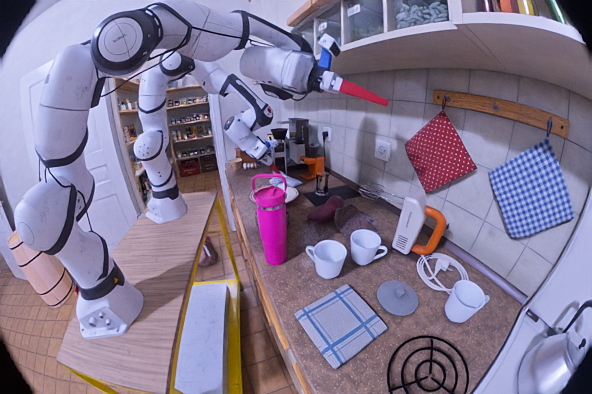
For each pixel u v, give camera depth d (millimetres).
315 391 262
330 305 416
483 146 416
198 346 814
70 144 205
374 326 363
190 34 256
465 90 418
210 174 3870
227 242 1202
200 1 1099
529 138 286
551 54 93
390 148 749
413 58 429
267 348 1040
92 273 282
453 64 388
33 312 683
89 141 1103
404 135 675
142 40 187
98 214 1322
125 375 234
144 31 181
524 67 200
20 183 819
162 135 668
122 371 239
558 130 198
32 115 642
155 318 381
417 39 285
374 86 742
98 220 1334
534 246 301
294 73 329
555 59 94
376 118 783
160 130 674
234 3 1217
